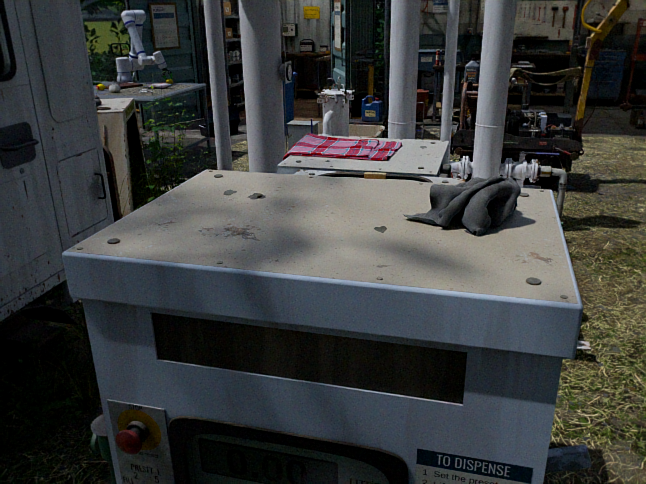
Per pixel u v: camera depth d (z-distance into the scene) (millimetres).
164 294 816
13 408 2916
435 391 942
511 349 711
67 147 2675
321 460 907
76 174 2750
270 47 3416
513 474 790
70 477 2484
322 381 822
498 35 4517
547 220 929
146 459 960
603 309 3757
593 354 3285
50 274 2638
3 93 2299
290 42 12214
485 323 708
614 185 6223
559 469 1130
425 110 9819
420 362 846
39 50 2455
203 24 9962
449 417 784
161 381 893
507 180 908
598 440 2646
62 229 2690
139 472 976
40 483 2455
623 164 7012
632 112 9157
